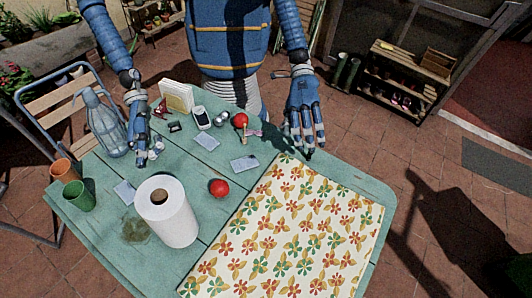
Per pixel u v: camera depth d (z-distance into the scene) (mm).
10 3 1752
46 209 1457
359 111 2253
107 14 760
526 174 1931
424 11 1787
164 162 898
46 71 1920
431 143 2082
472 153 2045
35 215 1424
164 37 2870
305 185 876
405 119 2247
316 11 2233
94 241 696
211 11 1142
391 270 1393
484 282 1355
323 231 776
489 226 1599
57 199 765
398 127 2169
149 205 552
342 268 703
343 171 930
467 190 1789
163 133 981
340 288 666
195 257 703
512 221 1635
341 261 716
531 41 3889
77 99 1142
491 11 1591
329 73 2589
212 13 1152
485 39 1671
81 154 1224
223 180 804
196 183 856
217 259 682
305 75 866
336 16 2243
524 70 3204
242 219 764
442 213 1650
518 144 2179
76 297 1172
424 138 2113
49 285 1193
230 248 707
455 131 2215
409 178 1828
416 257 1445
